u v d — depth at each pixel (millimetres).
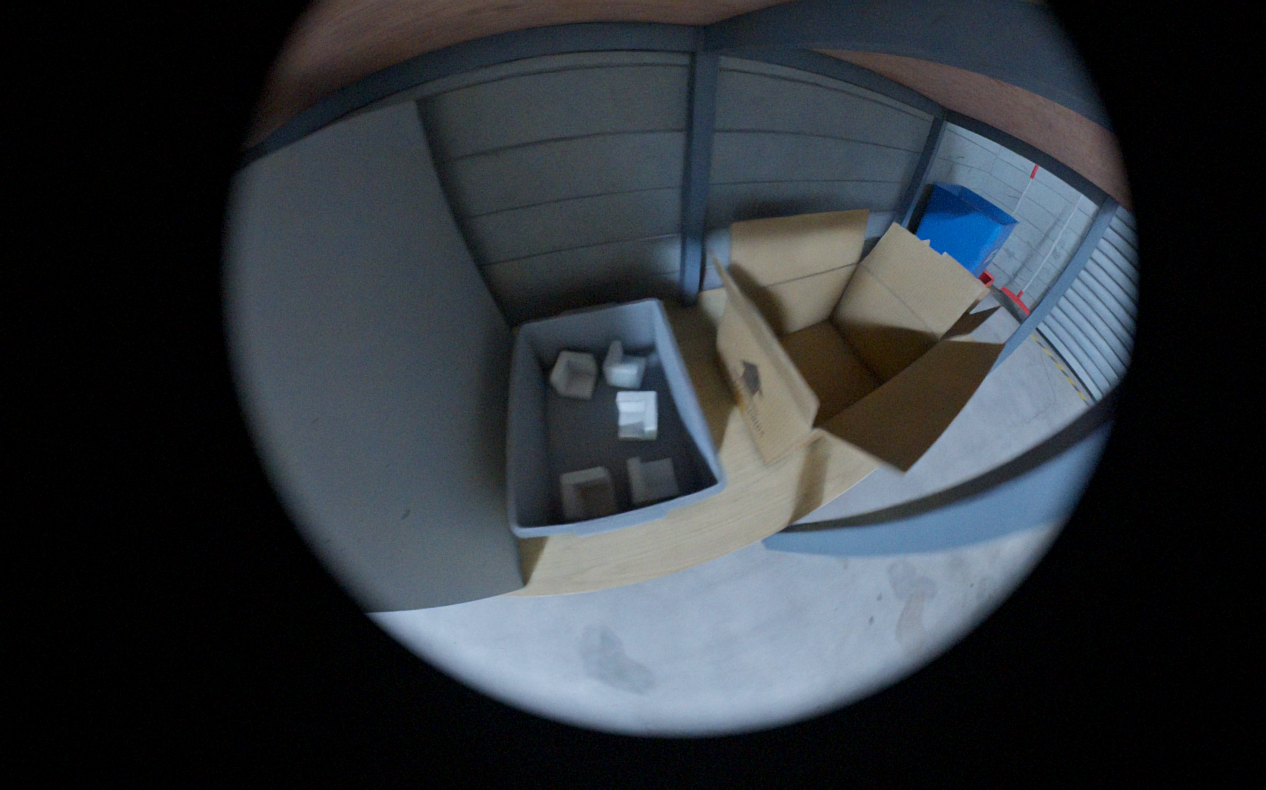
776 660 222
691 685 188
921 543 118
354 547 64
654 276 771
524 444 356
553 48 318
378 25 96
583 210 580
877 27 123
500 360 507
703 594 362
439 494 202
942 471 498
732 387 558
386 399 181
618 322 575
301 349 93
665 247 718
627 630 290
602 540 340
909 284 500
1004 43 54
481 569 194
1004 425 542
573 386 548
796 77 516
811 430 313
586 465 439
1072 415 427
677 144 552
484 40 271
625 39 342
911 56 123
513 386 395
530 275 636
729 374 564
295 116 157
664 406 546
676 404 529
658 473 423
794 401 339
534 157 473
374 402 163
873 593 301
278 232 78
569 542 329
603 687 171
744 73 486
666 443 484
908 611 232
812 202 779
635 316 580
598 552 323
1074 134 111
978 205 854
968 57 78
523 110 411
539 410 471
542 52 316
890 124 669
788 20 197
